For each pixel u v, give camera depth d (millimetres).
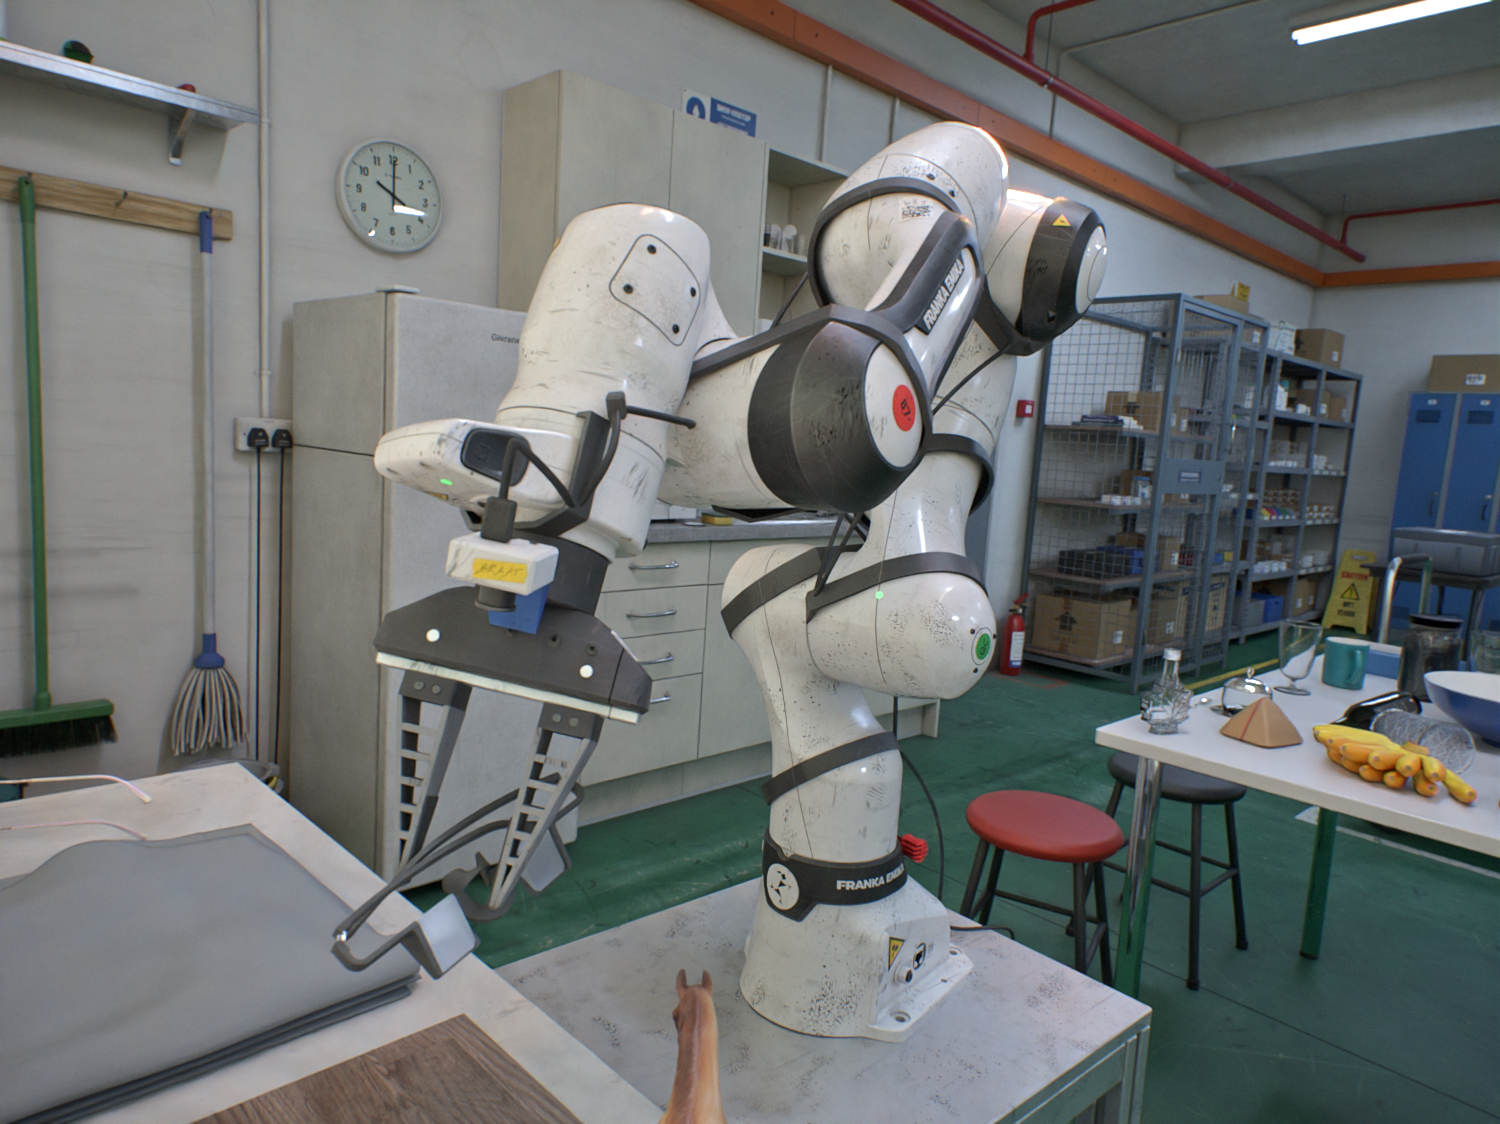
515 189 2984
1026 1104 756
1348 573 7706
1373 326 7791
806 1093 742
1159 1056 2024
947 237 596
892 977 840
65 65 2105
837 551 781
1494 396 6914
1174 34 4803
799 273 3818
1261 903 2765
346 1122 601
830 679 835
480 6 2932
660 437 495
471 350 2341
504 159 3020
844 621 777
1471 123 5074
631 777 3081
